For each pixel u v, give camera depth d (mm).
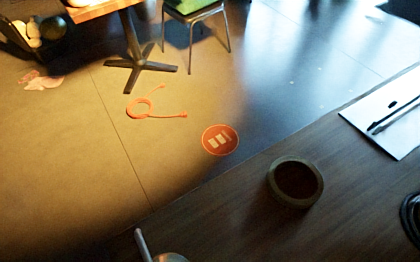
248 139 1601
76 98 1890
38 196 1415
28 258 1219
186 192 1397
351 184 471
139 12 2448
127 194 1403
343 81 1895
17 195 1424
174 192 1400
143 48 2253
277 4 2648
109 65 2086
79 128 1709
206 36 2332
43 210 1364
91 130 1695
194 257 404
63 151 1598
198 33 2368
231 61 2092
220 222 437
